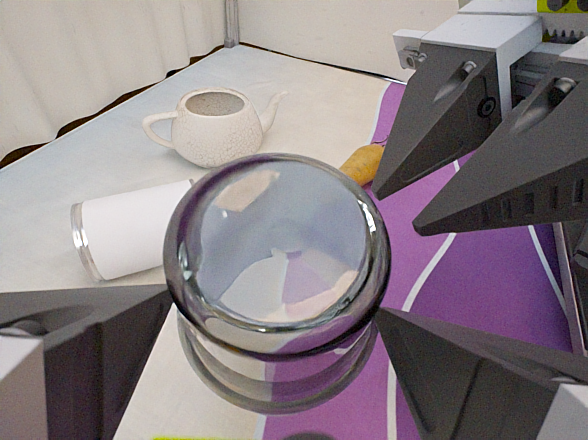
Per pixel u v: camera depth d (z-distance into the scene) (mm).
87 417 54
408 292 361
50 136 498
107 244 297
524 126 103
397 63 736
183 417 264
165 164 482
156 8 615
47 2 443
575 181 93
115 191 436
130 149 501
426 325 84
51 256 359
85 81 528
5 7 411
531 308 358
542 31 124
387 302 350
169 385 279
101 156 484
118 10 540
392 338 97
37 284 335
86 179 448
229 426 262
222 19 788
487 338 77
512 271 391
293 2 733
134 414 263
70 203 415
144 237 307
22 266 348
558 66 102
